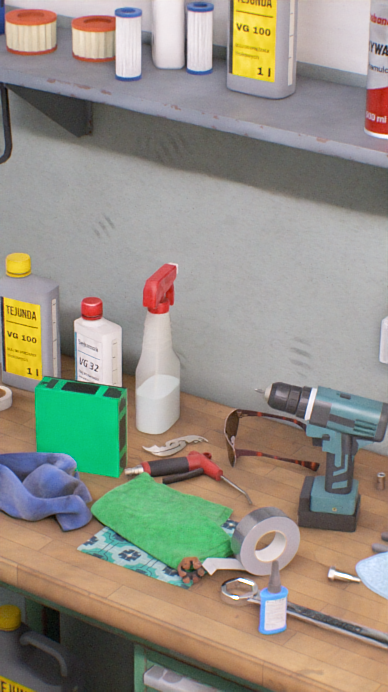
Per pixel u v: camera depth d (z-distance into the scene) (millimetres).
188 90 2684
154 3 2744
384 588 2559
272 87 2636
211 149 2914
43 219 3177
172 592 2552
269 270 2934
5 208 3220
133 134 2994
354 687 2350
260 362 3013
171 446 2926
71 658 3118
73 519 2703
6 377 3120
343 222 2819
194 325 3066
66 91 2724
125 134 3004
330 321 2901
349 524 2695
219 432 2983
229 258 2972
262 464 2887
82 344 3031
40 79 2745
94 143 3049
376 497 2796
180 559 2589
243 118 2568
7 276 3049
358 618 2495
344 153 2481
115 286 3136
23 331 3061
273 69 2624
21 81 2768
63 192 3128
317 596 2545
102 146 3041
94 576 2587
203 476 2851
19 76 2767
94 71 2768
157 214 3026
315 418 2642
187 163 2952
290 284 2920
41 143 3117
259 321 2983
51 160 3117
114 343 3009
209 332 3052
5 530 2698
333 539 2684
